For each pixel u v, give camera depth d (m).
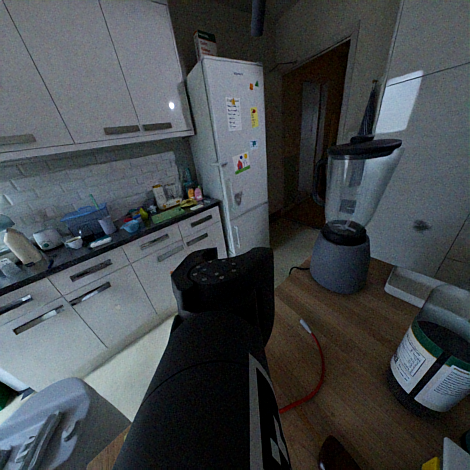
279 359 0.375
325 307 0.464
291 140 2.813
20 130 0.894
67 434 0.526
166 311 1.579
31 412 0.576
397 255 1.358
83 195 1.345
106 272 1.123
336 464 0.234
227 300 0.106
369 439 0.262
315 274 0.528
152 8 1.085
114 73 1.058
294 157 2.997
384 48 1.380
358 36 1.478
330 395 0.312
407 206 1.205
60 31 0.887
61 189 1.258
